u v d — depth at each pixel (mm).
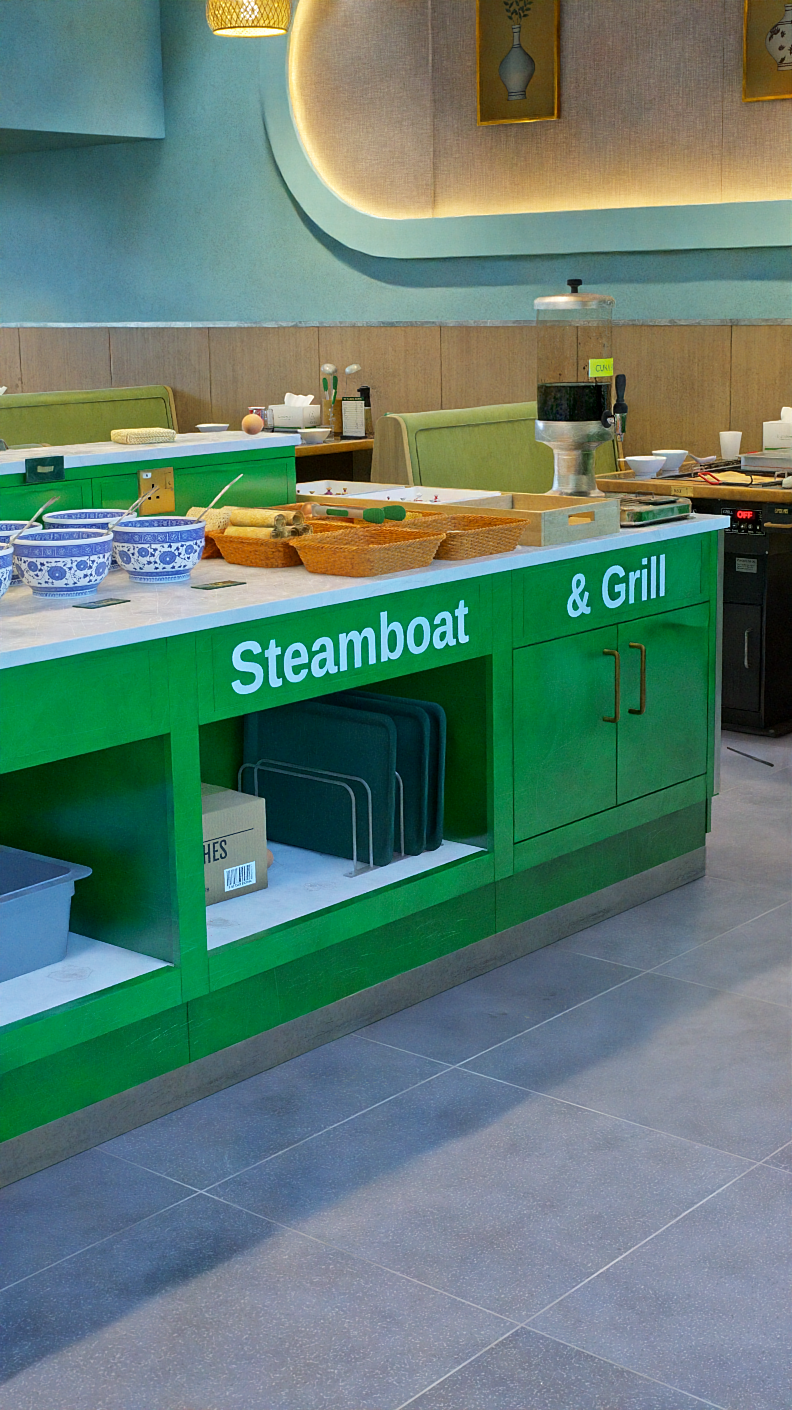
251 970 3206
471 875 3640
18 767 2777
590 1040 3404
